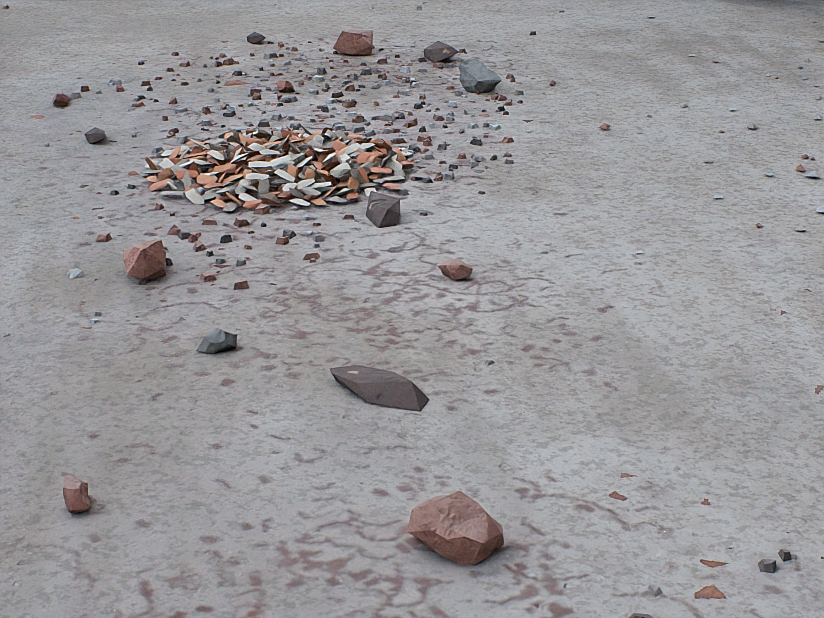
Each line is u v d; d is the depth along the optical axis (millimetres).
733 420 441
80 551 375
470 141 731
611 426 438
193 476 411
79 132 753
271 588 358
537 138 735
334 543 377
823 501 395
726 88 828
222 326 512
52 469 416
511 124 760
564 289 542
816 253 575
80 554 373
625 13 1037
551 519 387
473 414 446
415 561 369
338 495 400
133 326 513
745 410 447
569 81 848
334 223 615
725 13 1034
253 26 1006
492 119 770
